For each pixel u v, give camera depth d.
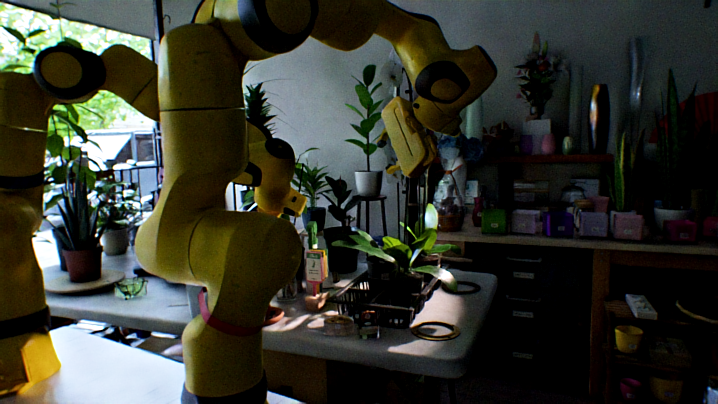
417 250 1.456
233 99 0.632
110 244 2.237
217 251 0.623
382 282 1.540
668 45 2.873
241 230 0.622
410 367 1.151
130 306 1.549
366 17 0.759
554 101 3.137
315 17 0.654
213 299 0.636
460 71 0.914
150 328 1.451
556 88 3.123
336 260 1.838
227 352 0.656
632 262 2.192
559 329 2.378
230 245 0.617
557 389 2.392
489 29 3.230
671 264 2.136
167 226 0.653
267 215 0.651
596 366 2.284
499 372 2.579
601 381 2.252
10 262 0.959
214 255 0.624
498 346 2.501
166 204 0.643
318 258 1.445
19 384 0.991
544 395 2.341
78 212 1.761
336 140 3.743
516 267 2.418
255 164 1.133
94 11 3.313
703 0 2.796
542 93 2.964
